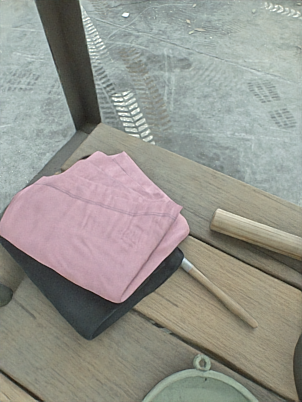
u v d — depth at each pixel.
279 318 0.336
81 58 0.416
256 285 0.356
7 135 0.830
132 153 0.466
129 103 0.906
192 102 0.914
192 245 0.383
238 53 1.057
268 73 0.998
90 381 0.301
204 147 0.815
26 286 0.352
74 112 0.490
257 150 0.811
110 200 0.382
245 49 1.071
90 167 0.409
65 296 0.323
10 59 1.021
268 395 0.297
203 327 0.330
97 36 1.102
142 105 0.904
